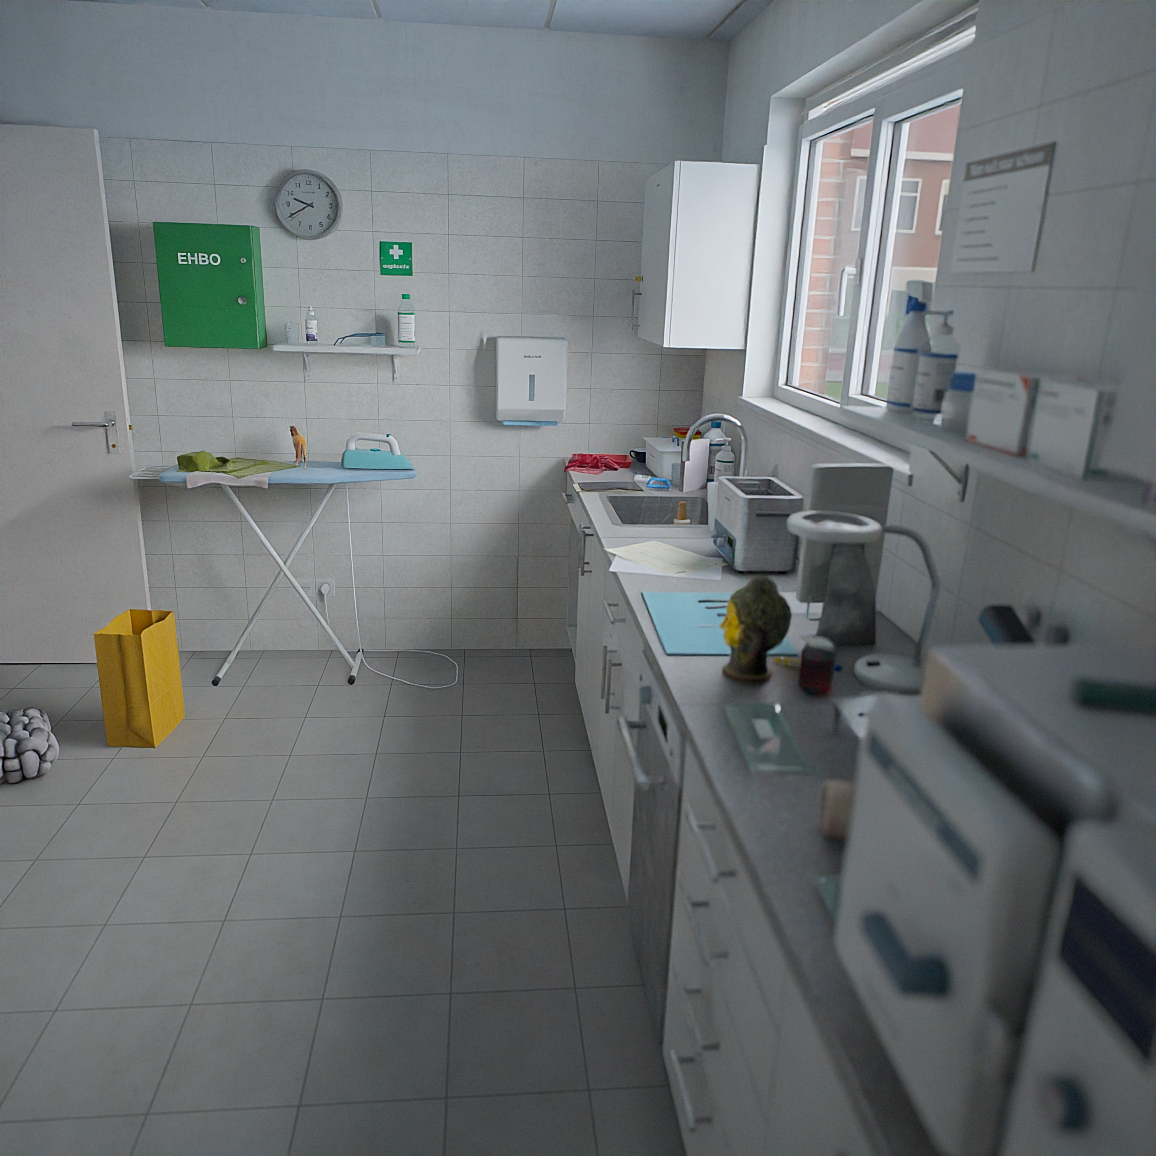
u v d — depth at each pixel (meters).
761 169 3.217
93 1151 1.805
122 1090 1.941
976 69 1.824
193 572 4.080
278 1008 2.170
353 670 3.977
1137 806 0.649
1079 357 1.509
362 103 3.597
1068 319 1.538
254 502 4.013
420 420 3.976
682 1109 1.762
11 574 3.858
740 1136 1.372
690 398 4.058
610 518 3.046
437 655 4.229
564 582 4.259
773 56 3.113
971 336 1.841
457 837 2.858
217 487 3.979
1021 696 0.816
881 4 2.276
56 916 2.452
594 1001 2.224
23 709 3.583
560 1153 1.833
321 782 3.140
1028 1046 0.671
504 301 3.861
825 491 1.948
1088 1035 0.605
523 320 3.892
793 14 2.915
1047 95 1.596
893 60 2.451
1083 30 1.501
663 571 2.501
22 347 3.598
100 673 3.243
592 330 3.931
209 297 3.606
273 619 4.180
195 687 3.822
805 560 1.994
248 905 2.519
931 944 0.790
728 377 3.638
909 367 1.848
